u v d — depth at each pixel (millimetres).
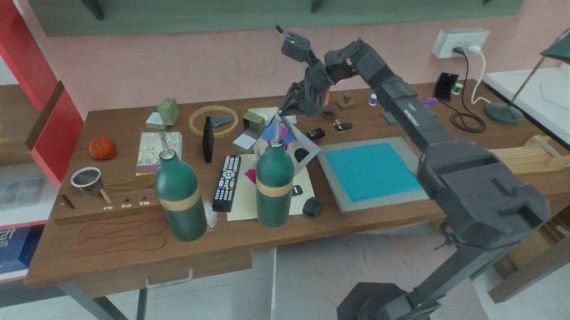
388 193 793
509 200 324
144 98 1015
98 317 839
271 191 609
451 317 668
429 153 374
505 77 1227
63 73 904
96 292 713
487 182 346
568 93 1136
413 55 1114
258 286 1397
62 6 770
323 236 727
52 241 670
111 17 809
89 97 974
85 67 905
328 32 981
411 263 753
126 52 897
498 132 1005
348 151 903
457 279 414
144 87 987
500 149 926
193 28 870
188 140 921
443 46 1057
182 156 871
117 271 647
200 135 932
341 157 883
